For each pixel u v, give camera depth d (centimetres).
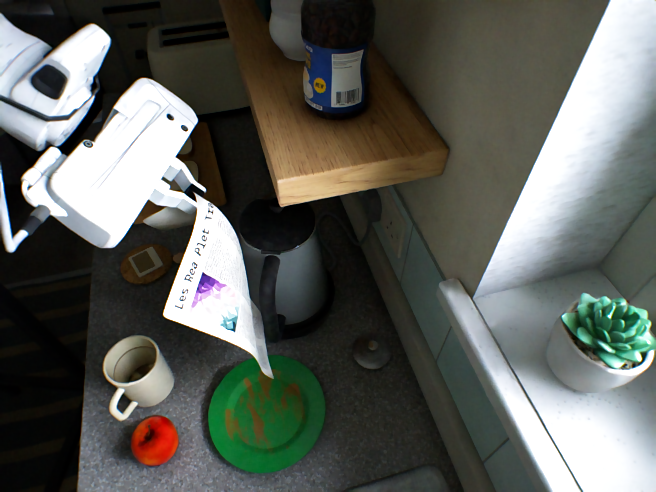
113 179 40.9
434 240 60.2
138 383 64.8
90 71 39.5
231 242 51.1
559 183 40.0
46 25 202.1
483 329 50.2
